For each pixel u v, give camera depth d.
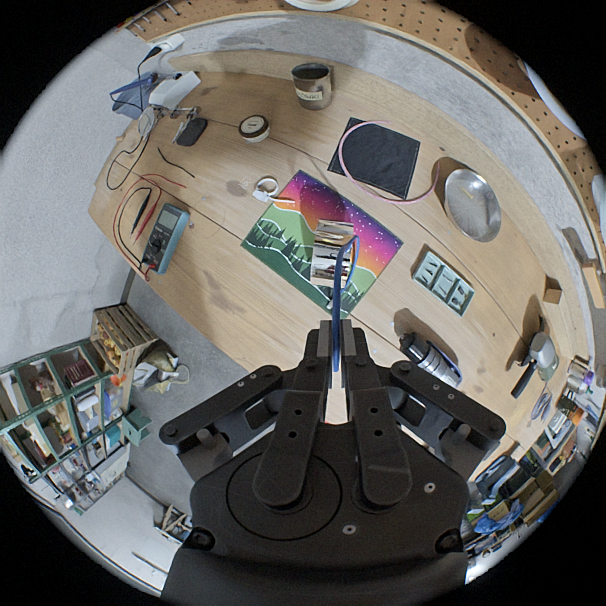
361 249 0.375
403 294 0.375
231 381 1.468
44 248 0.542
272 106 0.359
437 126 0.257
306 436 0.056
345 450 0.054
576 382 0.212
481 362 0.359
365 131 0.340
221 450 0.063
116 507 1.382
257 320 0.422
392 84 0.225
